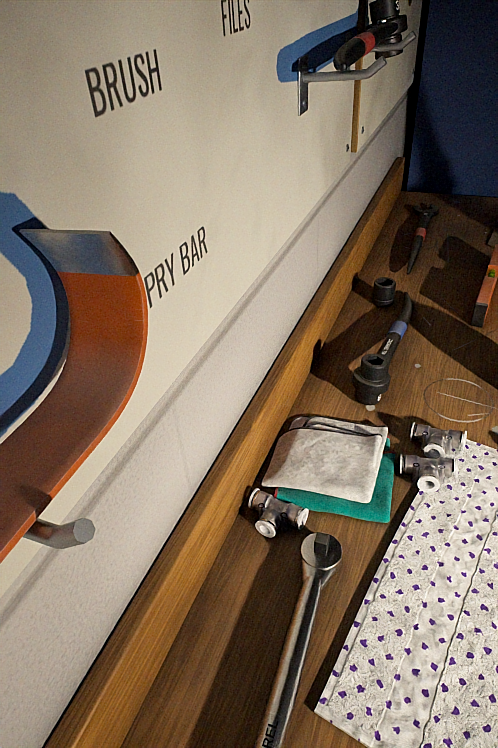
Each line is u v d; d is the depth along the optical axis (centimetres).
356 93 71.4
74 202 24.2
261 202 45.5
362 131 75.9
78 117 23.4
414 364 74.9
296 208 54.9
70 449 20.0
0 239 20.8
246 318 53.2
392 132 112.7
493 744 38.5
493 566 49.4
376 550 52.1
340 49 46.5
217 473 50.9
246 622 47.3
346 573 50.4
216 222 38.2
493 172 126.1
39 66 20.9
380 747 38.8
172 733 40.8
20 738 31.6
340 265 83.1
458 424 64.9
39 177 22.0
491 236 104.9
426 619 45.9
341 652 44.3
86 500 33.2
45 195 22.5
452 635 44.7
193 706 42.2
